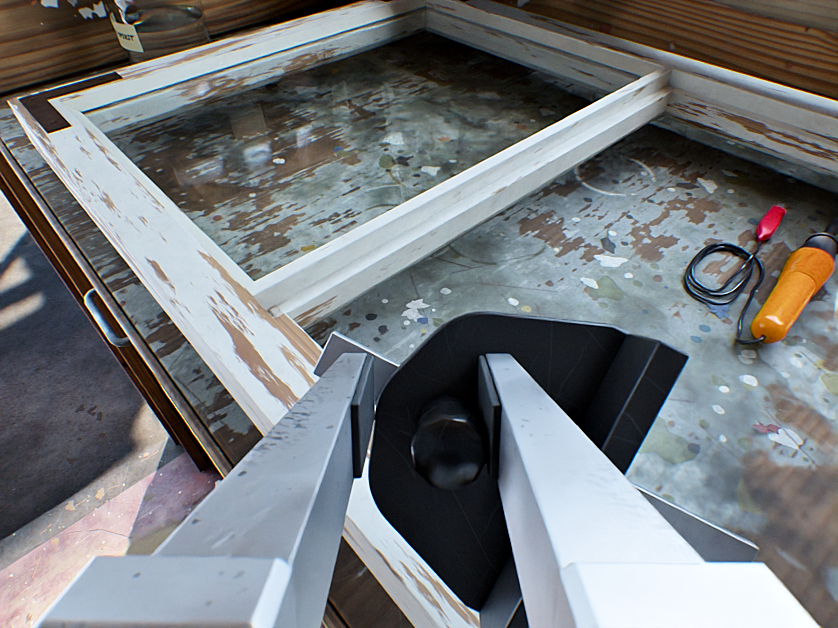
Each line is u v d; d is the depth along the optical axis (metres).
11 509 1.185
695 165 0.483
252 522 0.072
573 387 0.143
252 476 0.083
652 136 0.522
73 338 1.542
